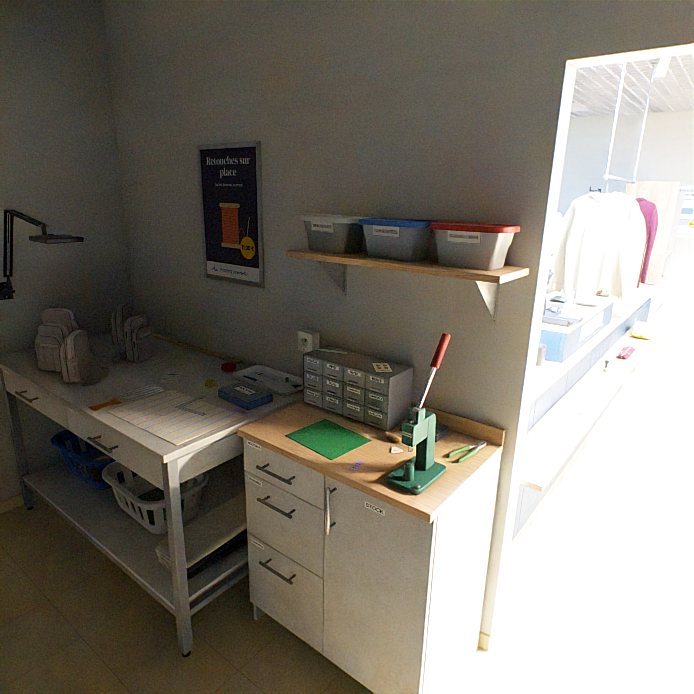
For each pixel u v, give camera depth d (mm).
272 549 1891
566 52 1390
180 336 2881
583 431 2320
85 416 1941
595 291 3607
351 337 2089
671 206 4827
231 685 1826
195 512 2402
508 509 1814
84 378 2252
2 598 2187
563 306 3443
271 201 2208
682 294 6247
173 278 2801
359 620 1668
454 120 1626
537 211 1526
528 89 1470
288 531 1806
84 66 2655
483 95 1553
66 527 2653
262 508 1875
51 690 1792
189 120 2433
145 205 2820
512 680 1869
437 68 1624
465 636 1835
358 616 1667
